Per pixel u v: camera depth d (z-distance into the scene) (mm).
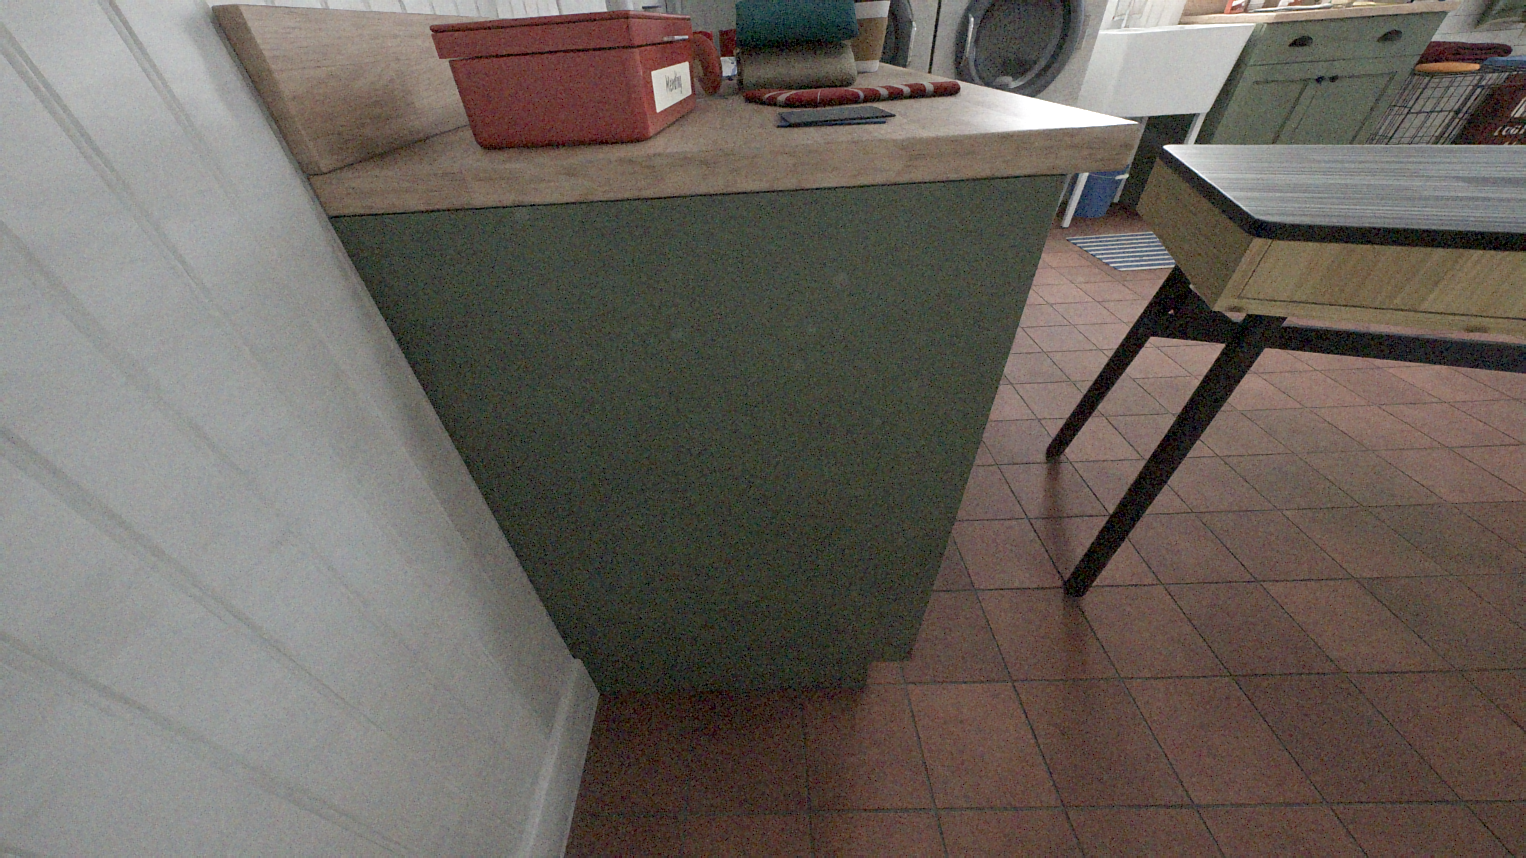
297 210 389
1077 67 2192
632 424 549
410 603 494
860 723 911
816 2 645
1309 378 1649
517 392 522
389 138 461
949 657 996
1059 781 826
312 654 386
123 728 272
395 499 479
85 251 264
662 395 524
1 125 237
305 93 375
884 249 427
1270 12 2407
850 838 783
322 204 405
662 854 781
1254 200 671
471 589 596
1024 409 1603
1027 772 838
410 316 467
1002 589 1109
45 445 247
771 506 633
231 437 333
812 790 835
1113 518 972
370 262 435
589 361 498
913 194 399
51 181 253
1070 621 1041
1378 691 905
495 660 642
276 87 355
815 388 519
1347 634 988
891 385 516
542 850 715
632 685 954
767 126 456
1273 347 1008
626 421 547
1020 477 1370
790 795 831
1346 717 876
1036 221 413
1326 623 1008
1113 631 1019
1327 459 1360
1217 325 1018
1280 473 1329
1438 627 989
